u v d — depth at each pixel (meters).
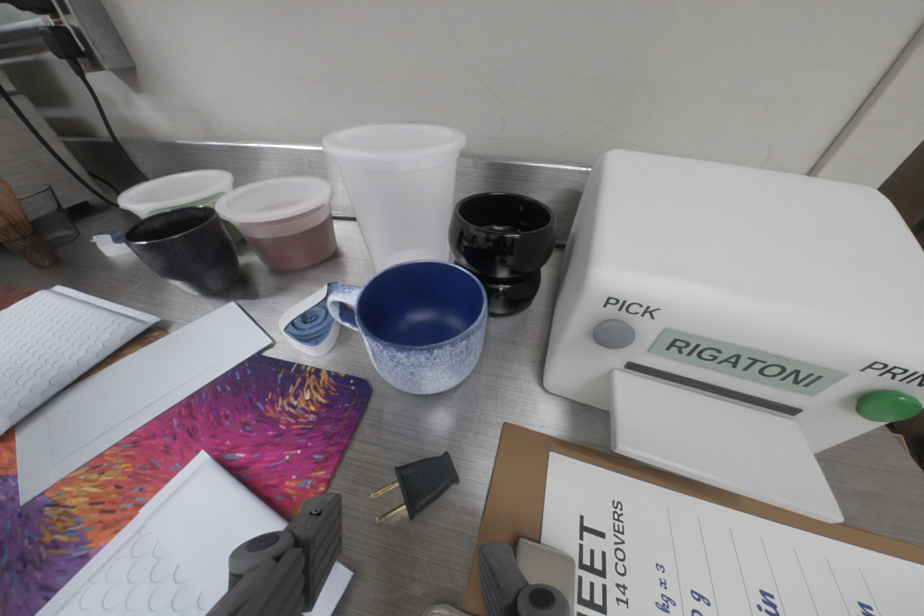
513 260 0.212
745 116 0.273
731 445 0.131
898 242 0.127
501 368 0.228
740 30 0.233
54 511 0.145
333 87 0.341
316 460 0.171
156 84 0.383
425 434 0.188
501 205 0.275
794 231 0.136
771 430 0.137
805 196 0.149
